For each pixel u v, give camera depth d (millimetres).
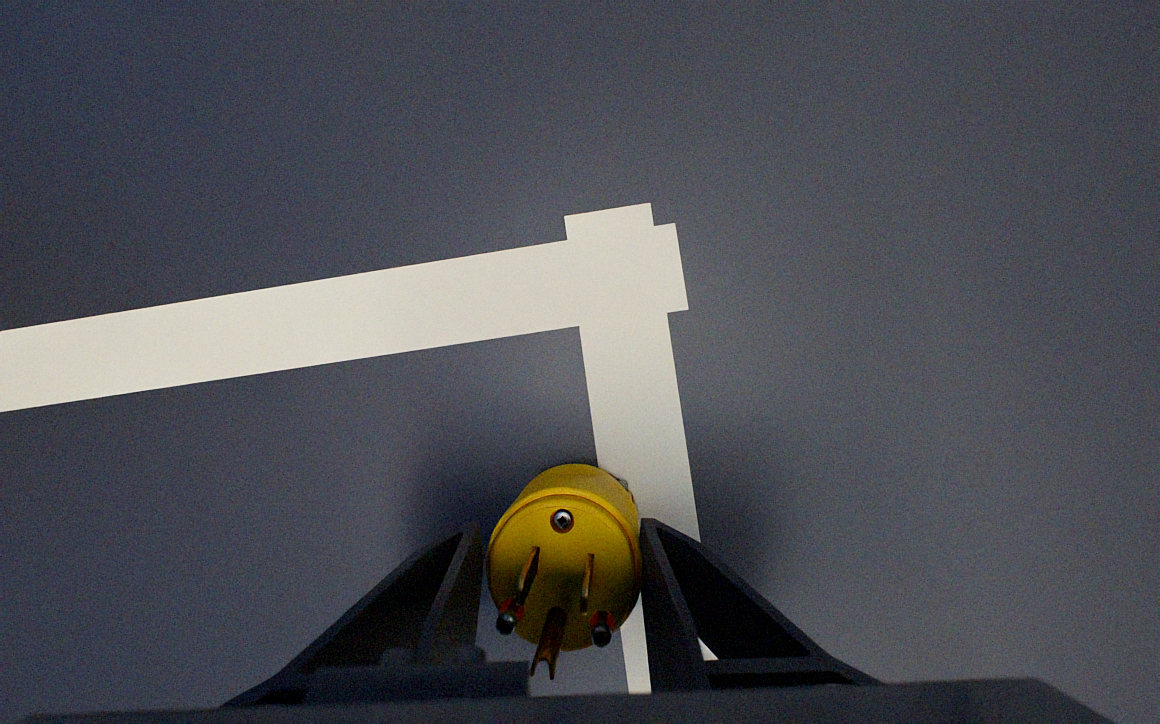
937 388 153
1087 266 152
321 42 176
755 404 157
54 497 173
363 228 171
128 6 182
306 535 166
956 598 149
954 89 158
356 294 169
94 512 172
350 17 175
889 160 158
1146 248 151
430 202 169
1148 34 155
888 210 157
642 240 163
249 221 174
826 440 155
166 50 180
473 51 171
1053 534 148
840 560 153
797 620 152
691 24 166
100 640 169
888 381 154
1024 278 153
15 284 179
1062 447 150
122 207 178
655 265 162
